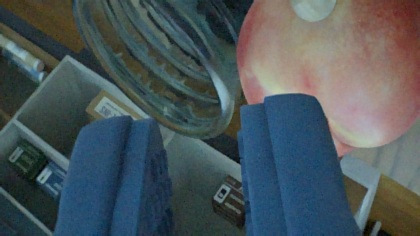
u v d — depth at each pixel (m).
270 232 0.057
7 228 2.144
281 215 0.058
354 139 0.244
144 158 0.070
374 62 0.216
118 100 2.505
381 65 0.217
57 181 2.351
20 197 2.676
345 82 0.219
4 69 3.185
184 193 2.655
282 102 0.075
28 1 2.716
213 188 2.512
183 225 2.605
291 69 0.232
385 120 0.230
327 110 0.231
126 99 2.448
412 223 1.908
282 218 0.058
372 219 2.063
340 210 0.058
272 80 0.245
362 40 0.215
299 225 0.056
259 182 0.063
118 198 0.064
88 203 0.064
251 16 0.256
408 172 0.362
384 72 0.218
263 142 0.070
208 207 2.641
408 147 0.345
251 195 0.062
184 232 2.587
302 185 0.061
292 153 0.066
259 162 0.066
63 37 2.737
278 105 0.075
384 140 0.241
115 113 2.474
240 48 0.260
